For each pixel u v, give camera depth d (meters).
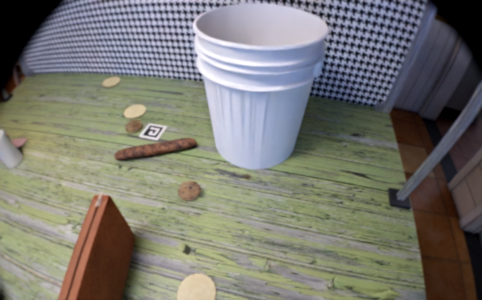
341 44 0.747
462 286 1.149
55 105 0.908
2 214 0.592
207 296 0.482
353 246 0.559
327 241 0.567
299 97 0.531
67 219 0.591
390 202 0.625
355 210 0.619
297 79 0.481
